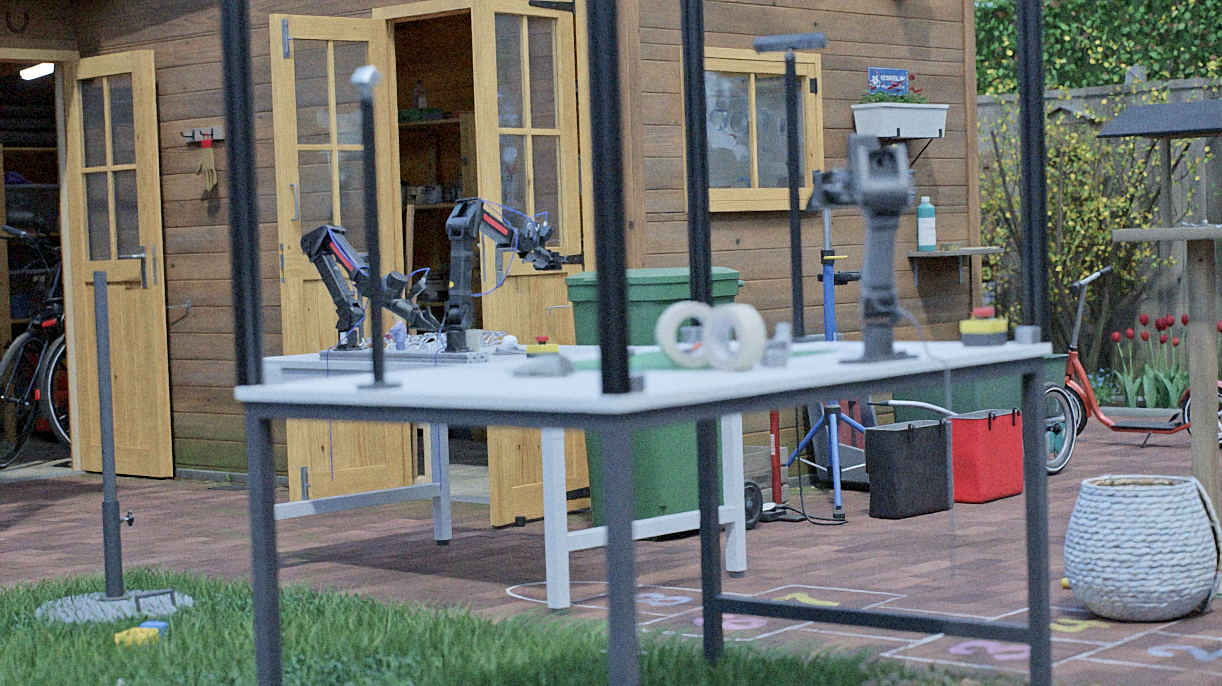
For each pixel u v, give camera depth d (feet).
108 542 20.605
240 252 13.259
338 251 22.435
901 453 26.181
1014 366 14.719
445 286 40.093
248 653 17.710
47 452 39.096
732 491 22.212
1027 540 15.080
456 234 21.431
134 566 24.561
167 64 33.552
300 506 23.845
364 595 20.161
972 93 32.992
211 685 16.935
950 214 32.655
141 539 26.838
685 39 16.720
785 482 27.793
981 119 43.305
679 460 25.027
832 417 28.000
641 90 27.420
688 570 22.849
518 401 11.884
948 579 21.701
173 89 33.489
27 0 34.411
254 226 13.300
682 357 13.632
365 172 12.672
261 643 13.405
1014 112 42.790
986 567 22.356
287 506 23.717
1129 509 18.837
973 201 33.035
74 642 18.898
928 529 25.276
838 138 30.564
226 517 28.792
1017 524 25.461
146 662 17.784
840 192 14.290
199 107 33.086
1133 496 18.855
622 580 11.536
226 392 33.066
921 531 25.137
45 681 16.570
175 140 33.533
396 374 14.154
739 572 22.271
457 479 32.328
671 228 27.932
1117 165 41.360
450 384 12.982
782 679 16.522
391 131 30.374
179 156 33.491
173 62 33.448
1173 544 18.737
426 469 31.525
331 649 18.033
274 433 32.358
